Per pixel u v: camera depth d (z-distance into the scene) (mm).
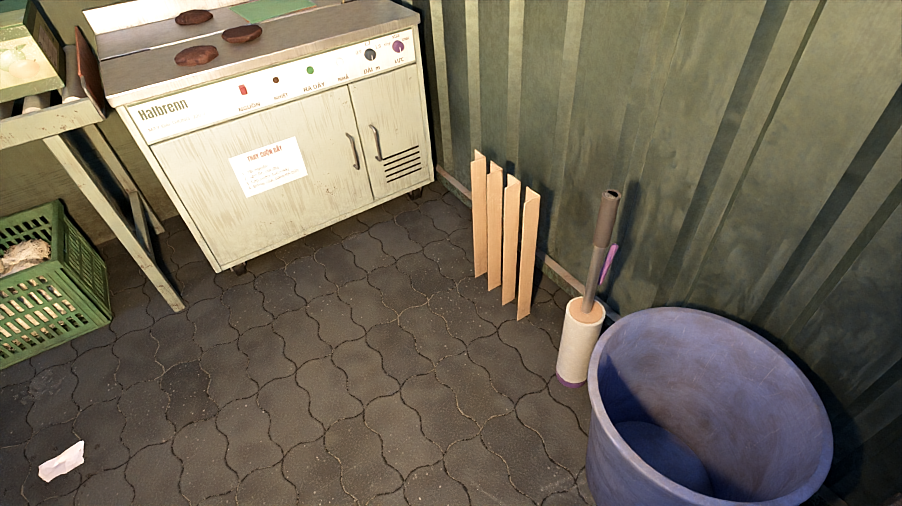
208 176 1307
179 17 1441
